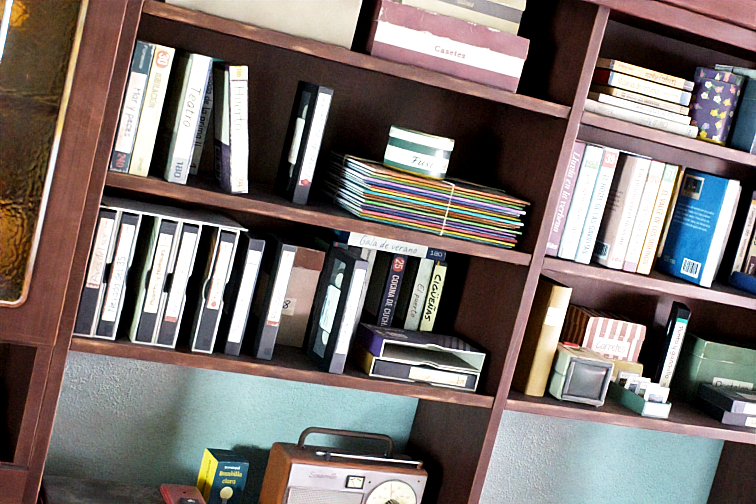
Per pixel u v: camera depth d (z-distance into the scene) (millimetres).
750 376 2498
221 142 1902
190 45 2037
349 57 1871
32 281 1750
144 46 1773
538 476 2502
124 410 2153
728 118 2225
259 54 2082
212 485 2115
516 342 2087
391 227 1959
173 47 2027
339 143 2169
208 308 1901
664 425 2242
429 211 2033
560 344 2255
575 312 2380
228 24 1793
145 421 2172
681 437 2614
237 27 1799
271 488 2086
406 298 2184
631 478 2589
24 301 1744
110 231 1814
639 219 2143
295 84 2116
